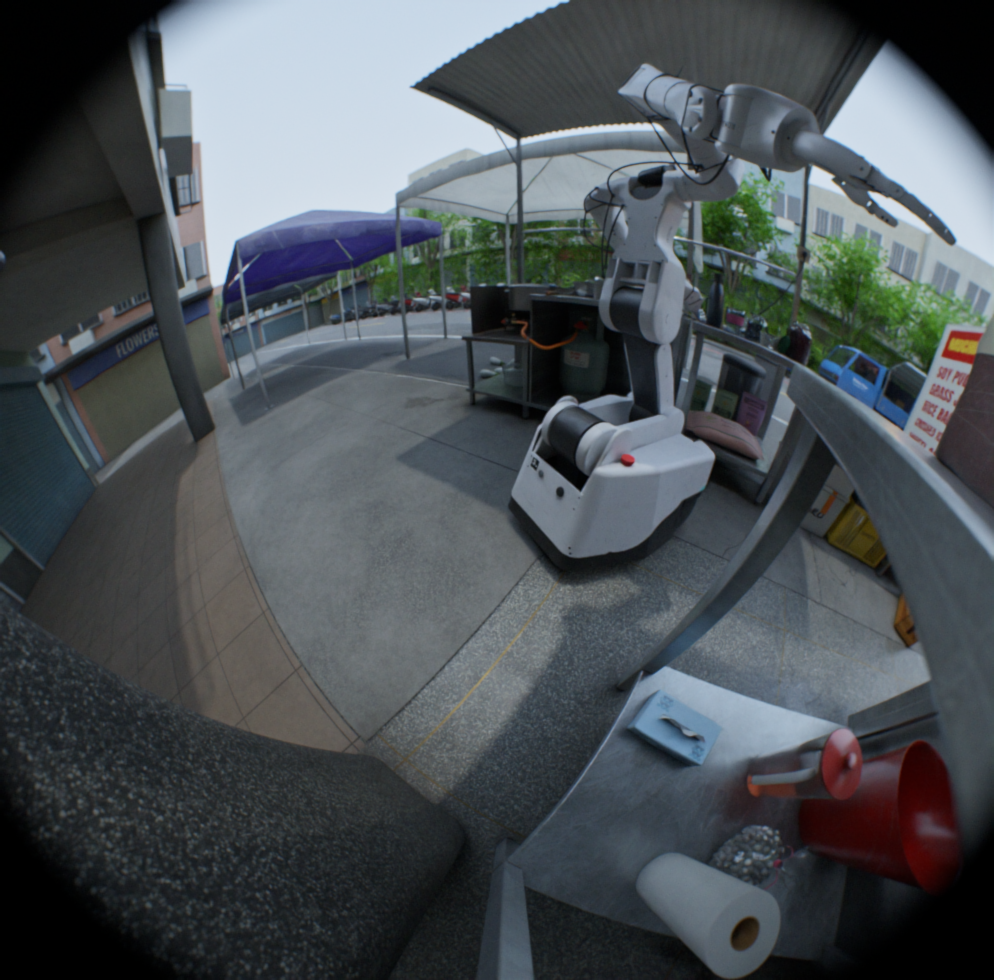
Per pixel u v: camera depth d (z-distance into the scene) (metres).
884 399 2.402
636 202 0.446
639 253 0.534
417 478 1.356
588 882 0.142
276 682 0.570
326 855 0.076
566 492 0.836
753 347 0.795
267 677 0.573
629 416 0.984
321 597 0.844
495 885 0.130
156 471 1.699
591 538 0.821
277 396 2.831
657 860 0.147
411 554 1.011
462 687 0.655
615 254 0.598
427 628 0.793
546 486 0.907
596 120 0.640
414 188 1.713
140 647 0.413
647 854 0.167
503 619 0.821
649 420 0.833
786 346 0.722
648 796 0.272
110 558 0.684
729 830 0.149
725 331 0.913
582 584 0.908
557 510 0.872
